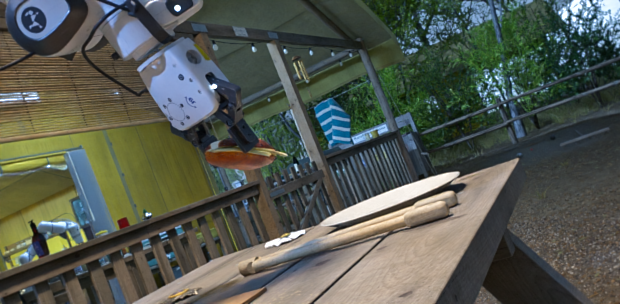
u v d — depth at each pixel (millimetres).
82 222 9824
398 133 7642
